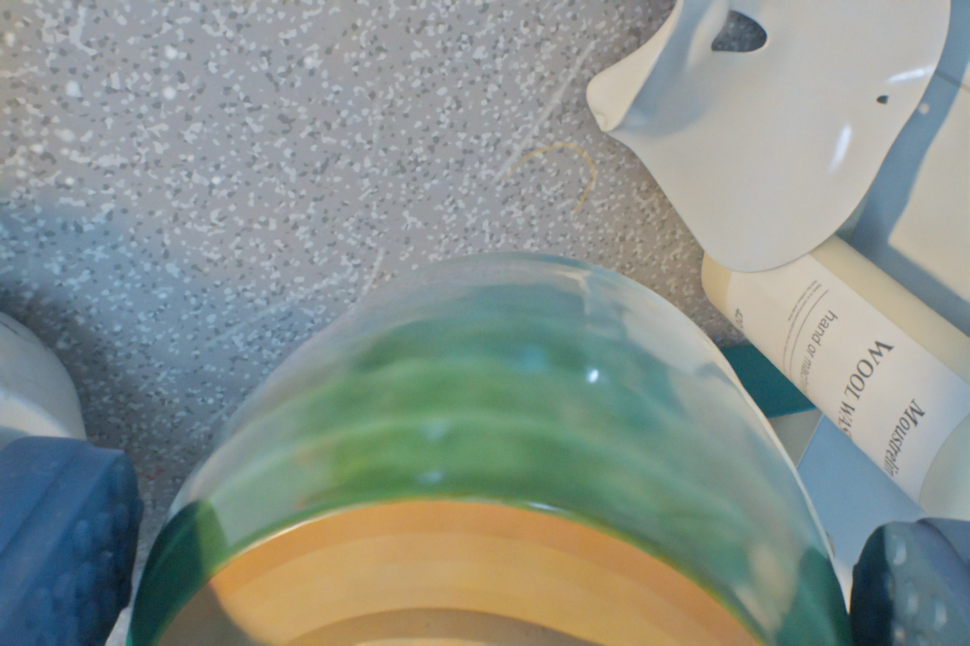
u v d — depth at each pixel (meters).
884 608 0.091
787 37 0.405
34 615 0.071
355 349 0.091
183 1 0.305
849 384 0.399
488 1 0.349
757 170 0.429
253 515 0.078
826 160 0.427
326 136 0.354
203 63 0.319
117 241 0.344
